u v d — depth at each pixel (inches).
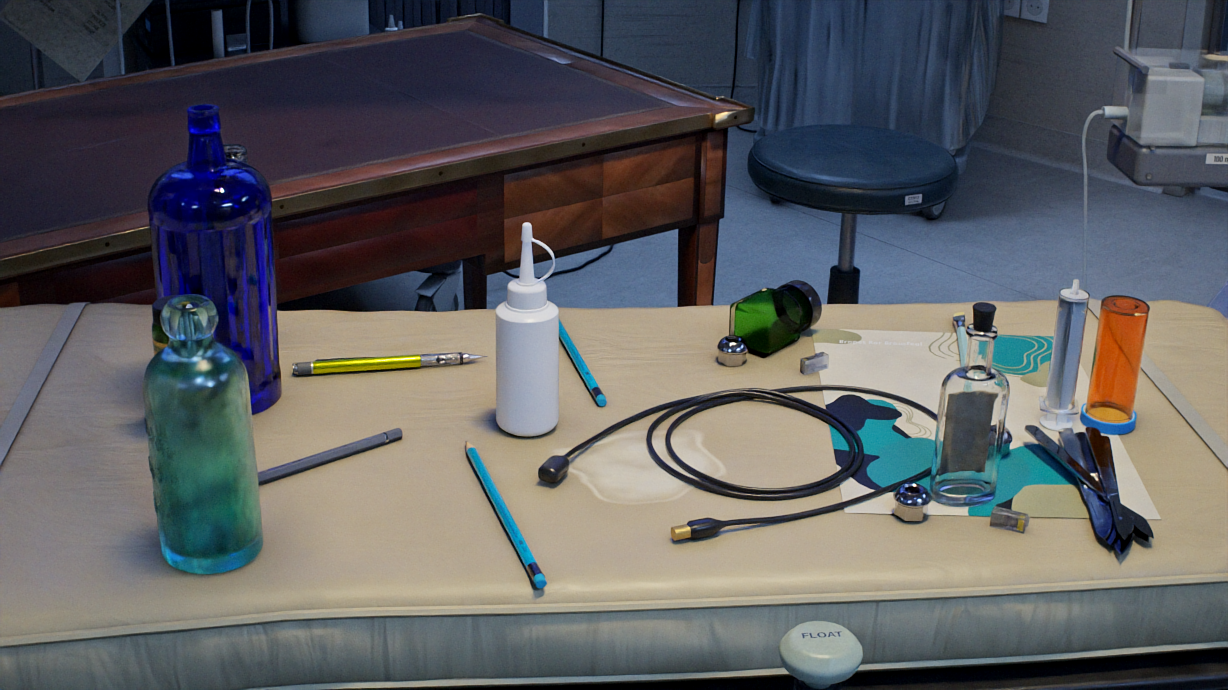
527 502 41.16
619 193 86.43
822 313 52.81
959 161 158.79
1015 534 40.10
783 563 38.73
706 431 44.96
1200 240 159.20
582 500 41.33
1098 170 177.28
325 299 139.93
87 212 72.00
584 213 85.44
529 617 37.50
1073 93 176.49
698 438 44.51
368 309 138.10
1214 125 56.61
